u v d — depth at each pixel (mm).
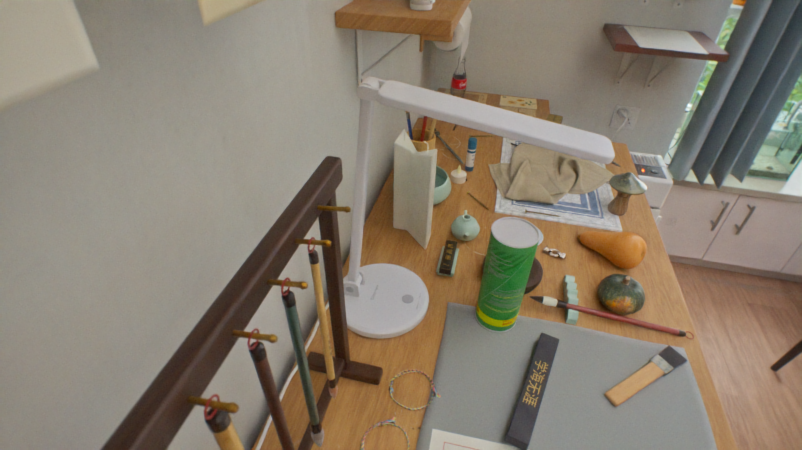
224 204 428
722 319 1680
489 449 535
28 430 260
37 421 266
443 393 594
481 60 1574
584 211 938
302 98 561
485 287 644
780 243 1716
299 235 362
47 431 273
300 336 349
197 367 247
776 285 1835
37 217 246
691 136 1446
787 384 1457
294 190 583
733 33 1277
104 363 311
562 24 1443
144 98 309
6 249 232
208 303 428
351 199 846
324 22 589
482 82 1620
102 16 266
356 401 584
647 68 1462
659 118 1549
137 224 322
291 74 521
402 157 777
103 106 277
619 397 586
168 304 370
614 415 574
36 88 146
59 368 275
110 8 270
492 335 673
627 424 564
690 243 1811
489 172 1065
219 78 389
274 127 502
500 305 641
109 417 324
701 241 1793
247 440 563
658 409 582
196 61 356
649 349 659
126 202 308
